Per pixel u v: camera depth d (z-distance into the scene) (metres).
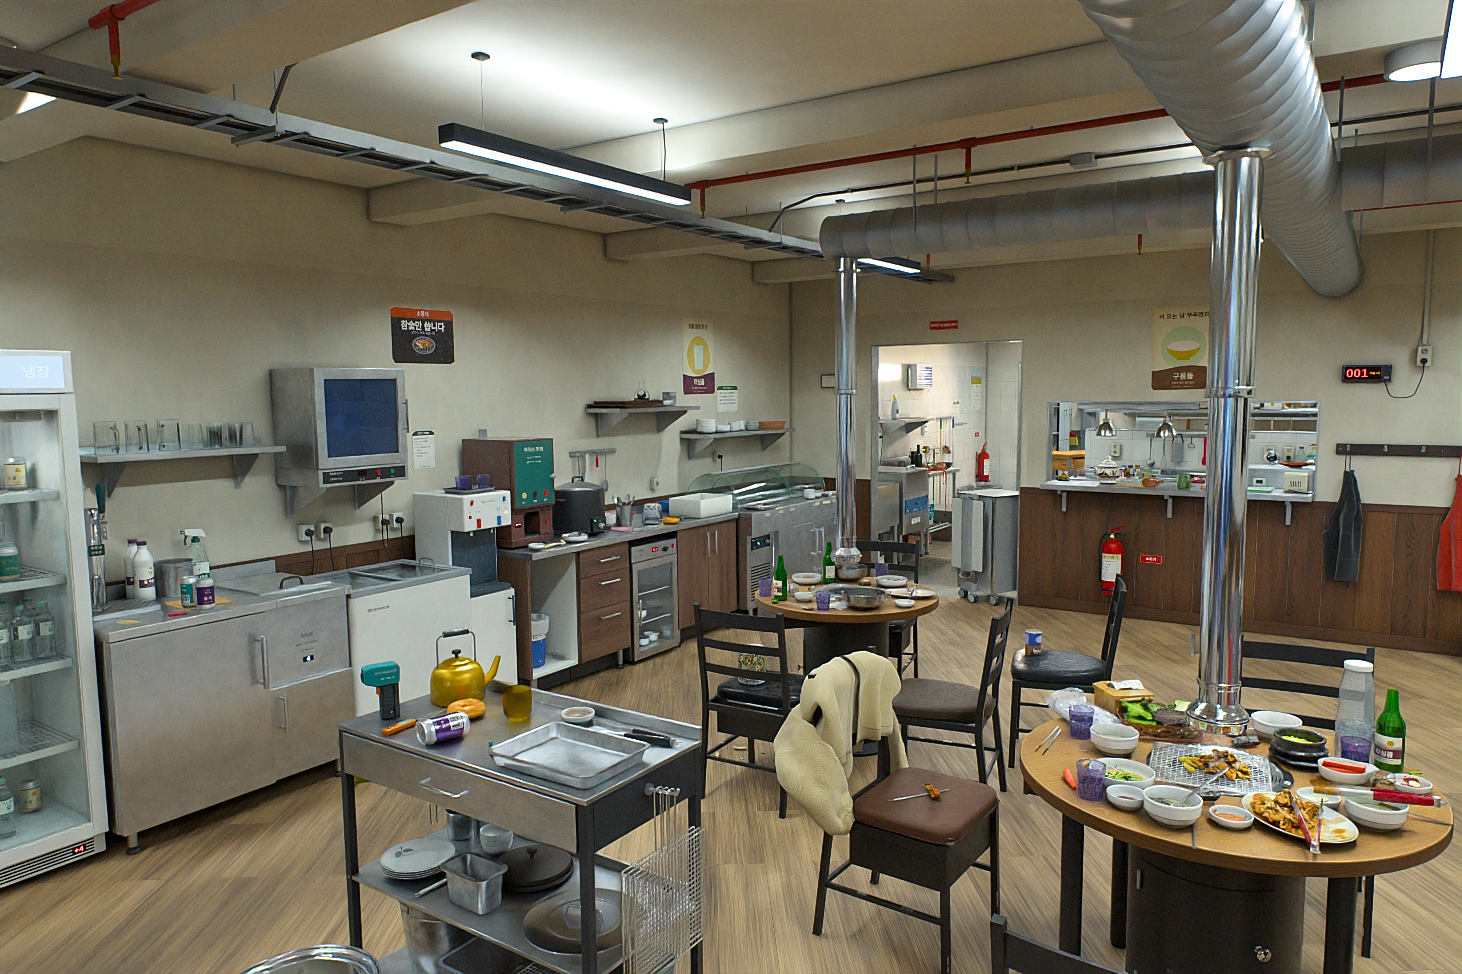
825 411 8.532
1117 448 9.574
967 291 7.718
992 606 7.668
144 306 4.173
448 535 5.110
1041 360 7.439
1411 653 6.216
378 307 5.135
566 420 6.352
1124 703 2.842
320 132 3.168
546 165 3.263
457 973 2.469
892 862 2.923
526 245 5.988
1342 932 2.132
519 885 2.573
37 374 3.367
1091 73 3.013
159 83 2.752
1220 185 2.362
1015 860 3.558
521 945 2.328
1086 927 3.114
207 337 4.401
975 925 3.132
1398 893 3.301
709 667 4.067
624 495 6.873
